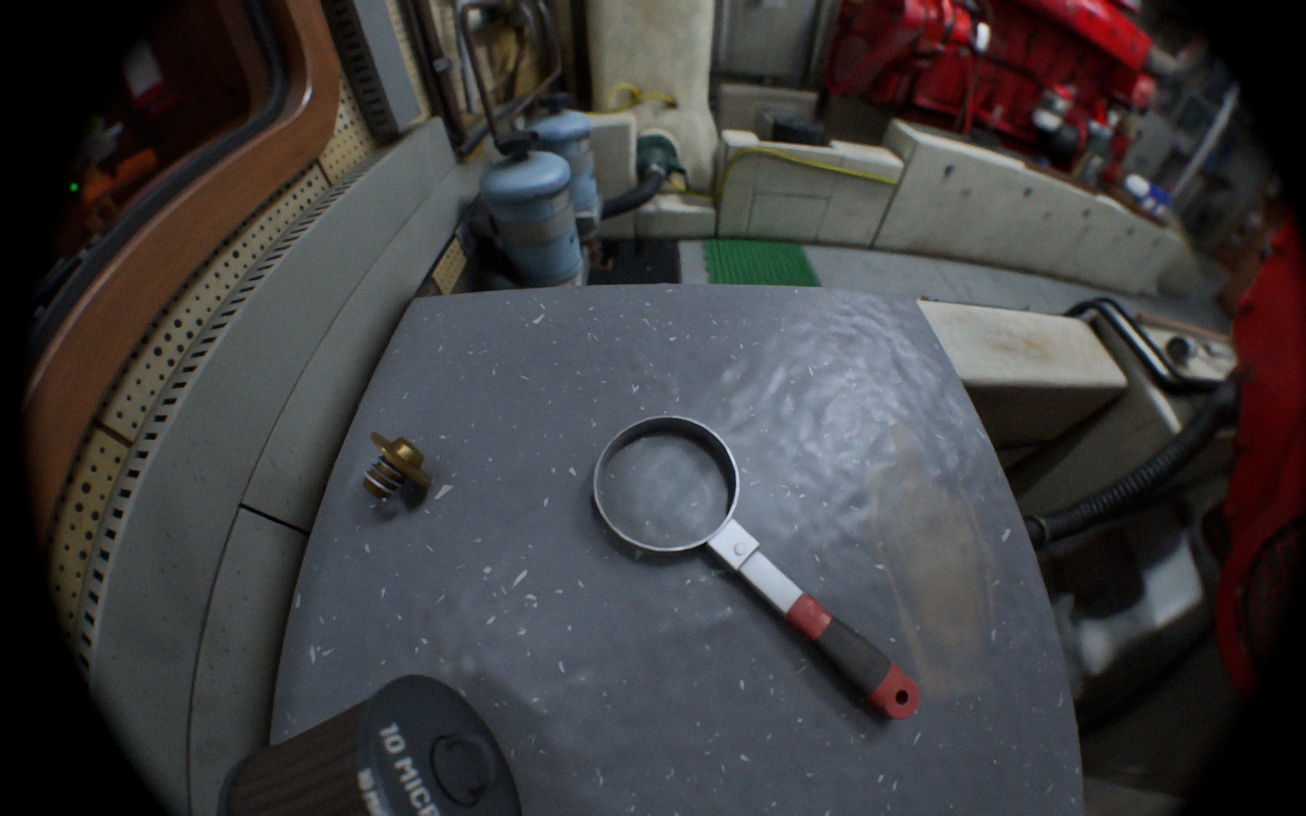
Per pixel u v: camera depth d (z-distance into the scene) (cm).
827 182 90.7
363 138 30.4
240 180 16.8
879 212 97.7
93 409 8.3
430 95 39.8
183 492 12.7
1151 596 53.4
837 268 101.9
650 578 22.1
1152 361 32.5
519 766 15.6
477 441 27.0
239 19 13.3
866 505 24.9
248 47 15.8
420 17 31.8
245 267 19.8
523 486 25.1
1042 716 15.7
